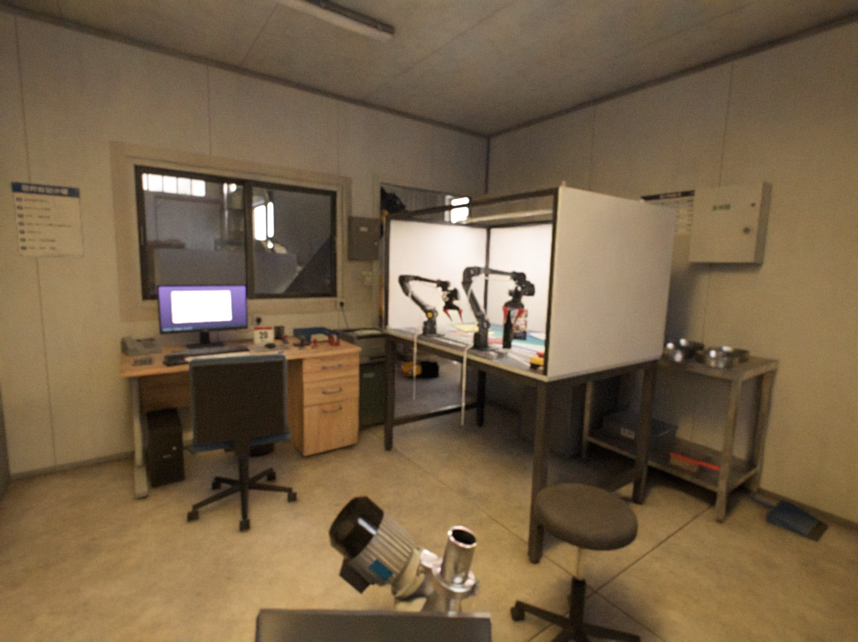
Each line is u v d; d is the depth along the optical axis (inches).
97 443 108.51
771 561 78.66
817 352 92.75
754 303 101.64
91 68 99.23
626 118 124.76
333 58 110.42
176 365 93.54
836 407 90.70
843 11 84.77
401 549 50.44
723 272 106.58
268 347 112.93
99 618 62.35
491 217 114.13
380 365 136.91
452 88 127.22
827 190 90.06
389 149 147.03
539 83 122.10
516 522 88.61
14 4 90.07
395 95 133.71
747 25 90.55
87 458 107.66
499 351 85.12
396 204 221.23
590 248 73.06
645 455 94.80
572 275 71.12
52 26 94.56
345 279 142.87
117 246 105.84
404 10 88.61
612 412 130.15
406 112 148.50
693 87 109.89
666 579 73.38
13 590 67.07
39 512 87.50
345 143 137.52
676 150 114.05
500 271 85.45
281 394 82.73
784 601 69.13
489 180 172.39
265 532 83.13
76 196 100.19
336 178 136.83
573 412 117.95
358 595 68.04
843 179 87.97
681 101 112.40
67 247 100.34
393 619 42.09
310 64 114.14
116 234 105.44
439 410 129.71
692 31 93.42
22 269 96.45
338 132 135.74
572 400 116.98
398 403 161.86
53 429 103.04
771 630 63.44
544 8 86.61
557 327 70.49
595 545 50.07
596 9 86.46
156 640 59.04
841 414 90.11
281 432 84.37
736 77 102.17
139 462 104.17
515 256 126.39
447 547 43.24
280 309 131.36
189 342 118.04
